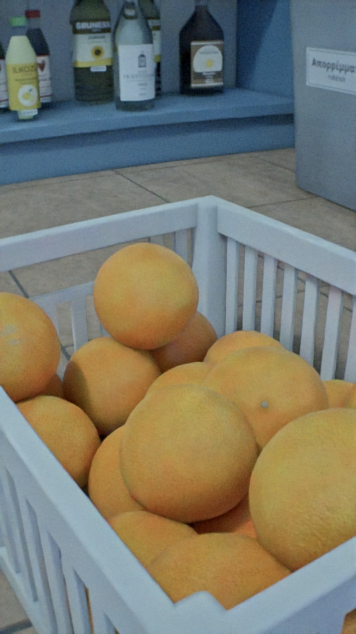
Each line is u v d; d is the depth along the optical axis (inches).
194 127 51.10
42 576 11.75
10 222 38.63
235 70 61.92
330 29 36.57
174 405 12.39
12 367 15.39
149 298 17.50
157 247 18.46
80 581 9.57
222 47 55.00
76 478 15.48
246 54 59.73
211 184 45.28
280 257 19.26
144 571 7.78
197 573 9.25
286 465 9.47
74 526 8.49
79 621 10.06
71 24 50.27
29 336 15.62
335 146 39.40
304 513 9.05
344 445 9.23
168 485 11.96
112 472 14.48
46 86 50.64
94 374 18.05
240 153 54.01
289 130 55.09
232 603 8.85
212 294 22.62
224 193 43.23
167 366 20.05
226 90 60.12
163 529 12.10
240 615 7.15
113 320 18.03
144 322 17.70
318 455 9.25
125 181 46.39
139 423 12.47
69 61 54.72
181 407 12.33
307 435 9.60
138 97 48.67
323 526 8.93
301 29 38.93
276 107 52.85
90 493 15.09
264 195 42.75
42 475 9.39
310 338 19.45
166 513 12.44
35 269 31.96
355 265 16.76
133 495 12.69
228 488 12.14
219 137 52.45
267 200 41.73
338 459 9.11
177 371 17.35
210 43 54.07
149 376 18.51
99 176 47.89
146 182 45.99
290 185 44.96
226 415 12.46
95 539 8.26
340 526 8.86
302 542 9.11
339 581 7.57
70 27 50.65
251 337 19.29
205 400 12.53
